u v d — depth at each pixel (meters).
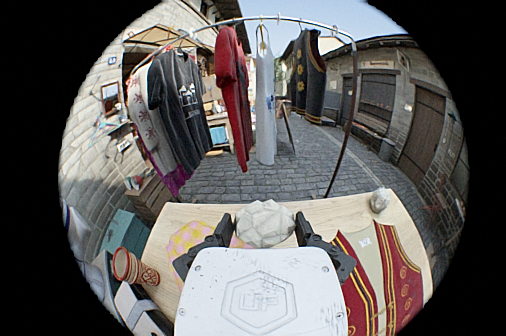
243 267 0.060
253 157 2.048
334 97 3.037
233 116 0.376
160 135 0.427
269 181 1.542
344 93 3.293
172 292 0.125
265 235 0.120
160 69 0.193
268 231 0.121
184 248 0.213
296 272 0.055
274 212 0.127
